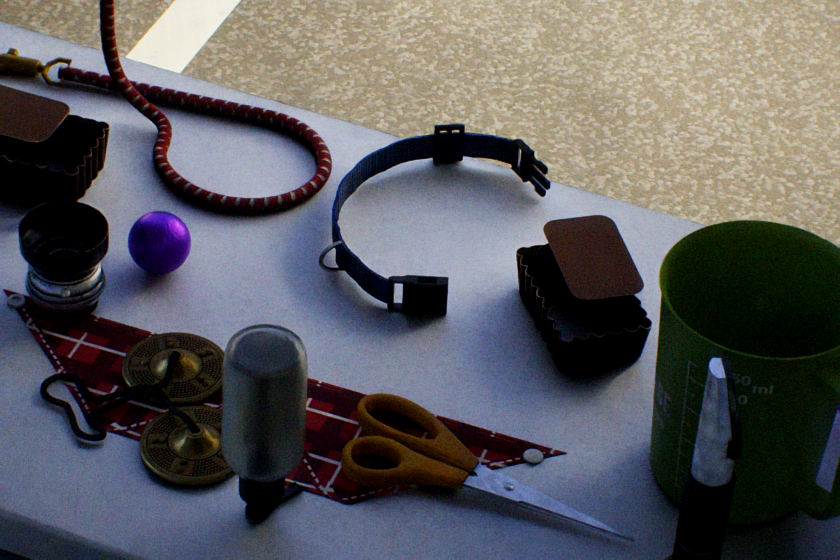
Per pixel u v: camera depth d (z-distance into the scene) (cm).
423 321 169.8
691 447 153.5
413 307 170.0
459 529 155.2
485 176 182.2
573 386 165.6
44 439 159.4
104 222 166.8
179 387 162.8
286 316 169.5
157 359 164.4
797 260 156.2
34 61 188.0
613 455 160.9
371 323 169.4
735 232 155.7
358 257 170.9
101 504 155.3
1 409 161.2
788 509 156.7
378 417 162.4
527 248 171.3
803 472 154.8
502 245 176.3
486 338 168.8
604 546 154.7
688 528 149.1
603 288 168.2
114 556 152.6
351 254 171.1
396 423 162.0
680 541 150.4
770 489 154.4
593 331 169.9
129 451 158.9
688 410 151.9
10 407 161.4
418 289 168.9
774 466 152.9
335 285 172.2
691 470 147.6
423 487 157.8
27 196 177.8
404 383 165.0
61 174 175.4
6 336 166.5
